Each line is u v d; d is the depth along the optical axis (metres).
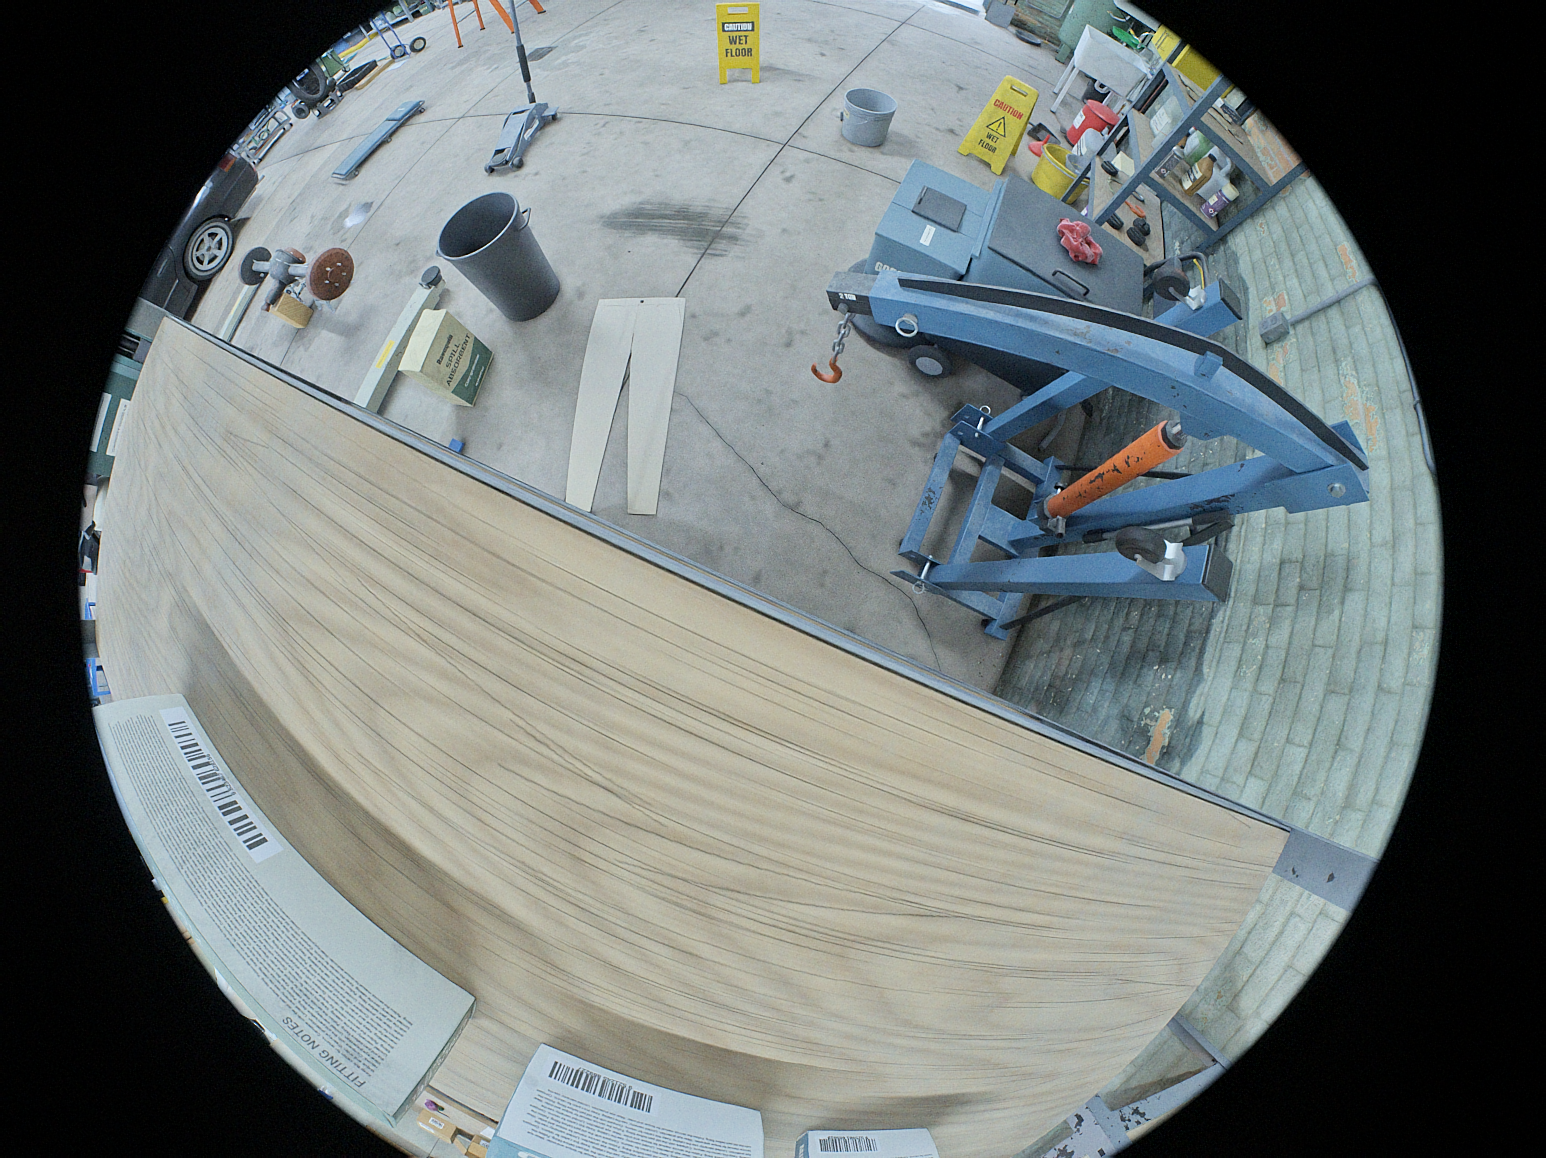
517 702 0.147
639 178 1.861
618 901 0.145
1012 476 1.812
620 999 0.143
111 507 0.148
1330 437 0.345
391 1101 0.055
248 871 0.103
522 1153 0.070
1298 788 0.415
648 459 1.800
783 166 1.867
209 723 0.144
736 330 1.827
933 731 0.148
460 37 1.982
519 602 0.149
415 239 1.849
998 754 0.148
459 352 1.579
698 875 0.146
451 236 1.335
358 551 0.149
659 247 1.842
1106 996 0.142
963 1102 0.139
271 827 0.139
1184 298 0.578
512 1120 0.084
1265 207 0.601
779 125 1.882
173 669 0.145
